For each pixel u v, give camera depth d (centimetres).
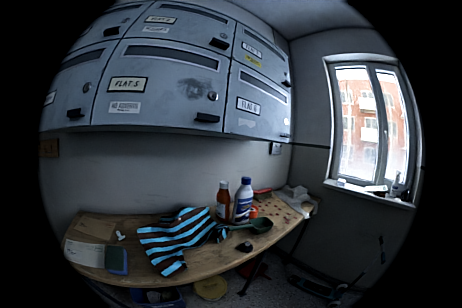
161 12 11.0
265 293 48.5
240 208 44.8
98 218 24.0
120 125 17.4
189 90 23.5
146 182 41.5
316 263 59.3
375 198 30.8
